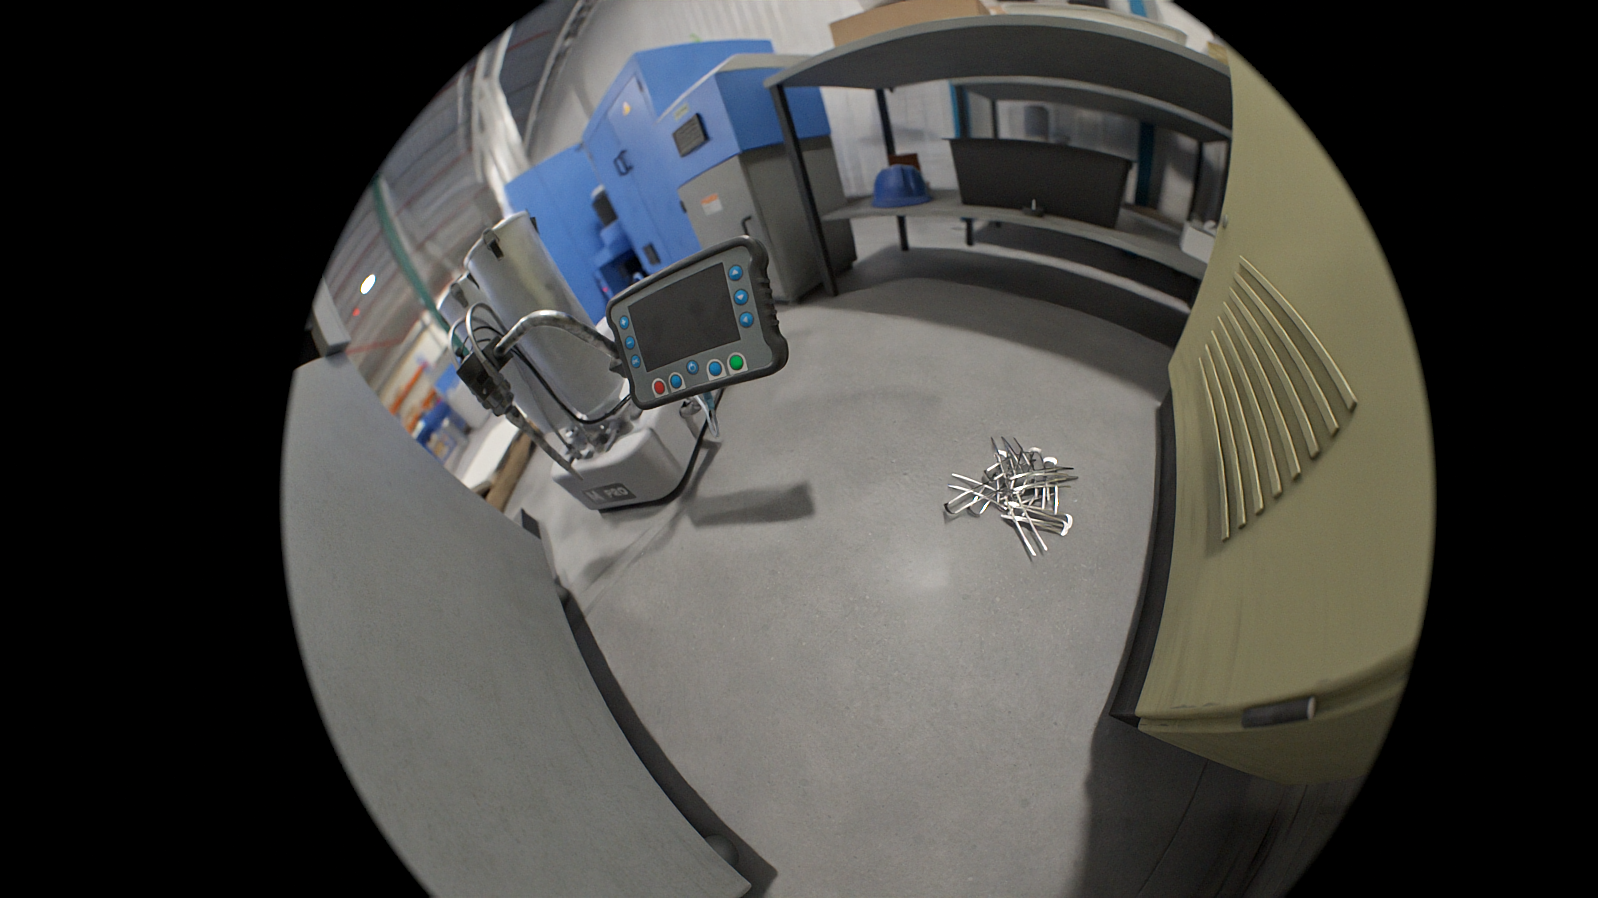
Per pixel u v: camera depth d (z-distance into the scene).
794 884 0.274
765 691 0.463
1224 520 0.215
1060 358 0.748
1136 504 0.493
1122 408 0.619
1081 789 0.283
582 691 0.338
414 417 4.551
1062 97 0.564
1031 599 0.460
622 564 0.661
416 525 0.186
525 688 0.236
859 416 0.753
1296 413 0.108
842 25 0.285
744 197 0.803
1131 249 0.471
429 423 1.783
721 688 0.474
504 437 1.132
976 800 0.318
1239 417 0.212
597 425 0.668
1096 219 0.532
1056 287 0.989
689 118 0.541
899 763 0.372
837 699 0.440
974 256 1.253
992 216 0.638
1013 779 0.323
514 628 0.300
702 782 0.384
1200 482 0.298
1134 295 0.916
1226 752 0.131
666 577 0.617
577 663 0.384
